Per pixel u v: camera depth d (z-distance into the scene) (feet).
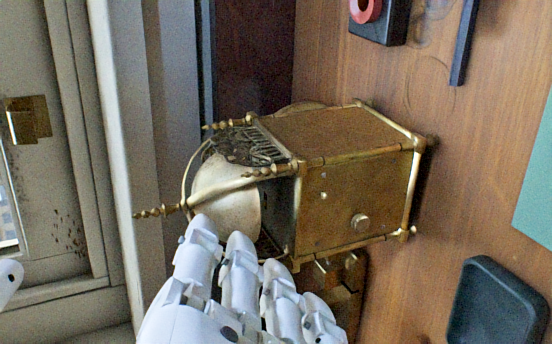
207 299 0.511
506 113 0.837
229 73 1.444
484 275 0.929
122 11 1.255
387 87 1.120
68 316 2.109
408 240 1.146
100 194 1.934
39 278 2.061
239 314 0.540
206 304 0.496
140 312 1.750
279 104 1.561
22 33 1.654
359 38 1.186
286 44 1.482
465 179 0.949
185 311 0.444
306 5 1.390
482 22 0.849
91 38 1.669
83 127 1.803
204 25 1.492
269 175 0.855
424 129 1.031
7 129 1.762
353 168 0.940
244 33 1.411
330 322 0.660
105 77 1.476
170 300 0.459
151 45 1.389
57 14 1.611
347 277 1.360
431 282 1.096
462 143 0.940
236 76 1.457
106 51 1.340
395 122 1.115
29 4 1.627
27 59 1.694
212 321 0.452
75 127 1.790
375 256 1.286
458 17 0.897
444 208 1.017
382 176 0.983
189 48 1.460
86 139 1.828
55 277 2.090
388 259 1.234
